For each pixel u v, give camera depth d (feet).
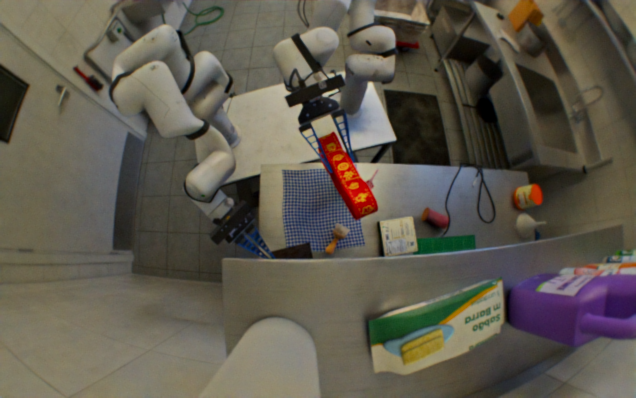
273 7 7.081
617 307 0.376
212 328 2.365
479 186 2.908
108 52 3.889
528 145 3.482
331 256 2.753
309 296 1.054
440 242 2.770
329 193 2.874
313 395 0.538
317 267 1.077
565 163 3.016
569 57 2.830
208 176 1.681
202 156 3.179
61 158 3.117
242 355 0.639
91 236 4.033
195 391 1.134
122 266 5.064
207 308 3.157
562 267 1.056
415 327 0.879
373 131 3.249
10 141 1.809
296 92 1.444
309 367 0.686
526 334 0.989
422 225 2.815
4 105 2.938
